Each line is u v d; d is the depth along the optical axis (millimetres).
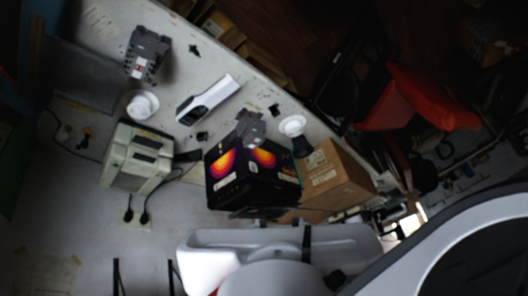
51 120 493
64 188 594
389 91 1108
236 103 630
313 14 1082
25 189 476
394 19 1138
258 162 682
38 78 315
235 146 694
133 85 489
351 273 137
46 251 448
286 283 91
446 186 2690
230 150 708
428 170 2204
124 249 660
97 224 631
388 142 1673
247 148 677
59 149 608
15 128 333
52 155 604
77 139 594
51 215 515
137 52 316
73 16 298
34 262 401
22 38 240
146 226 768
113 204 719
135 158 536
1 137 297
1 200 311
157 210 856
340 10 1072
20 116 352
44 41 263
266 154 748
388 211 2830
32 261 398
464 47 1241
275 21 1094
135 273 639
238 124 643
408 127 2337
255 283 94
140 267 666
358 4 1041
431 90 939
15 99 220
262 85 588
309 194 886
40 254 428
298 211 1004
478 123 809
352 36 1021
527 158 1753
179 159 777
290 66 1398
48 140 555
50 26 250
